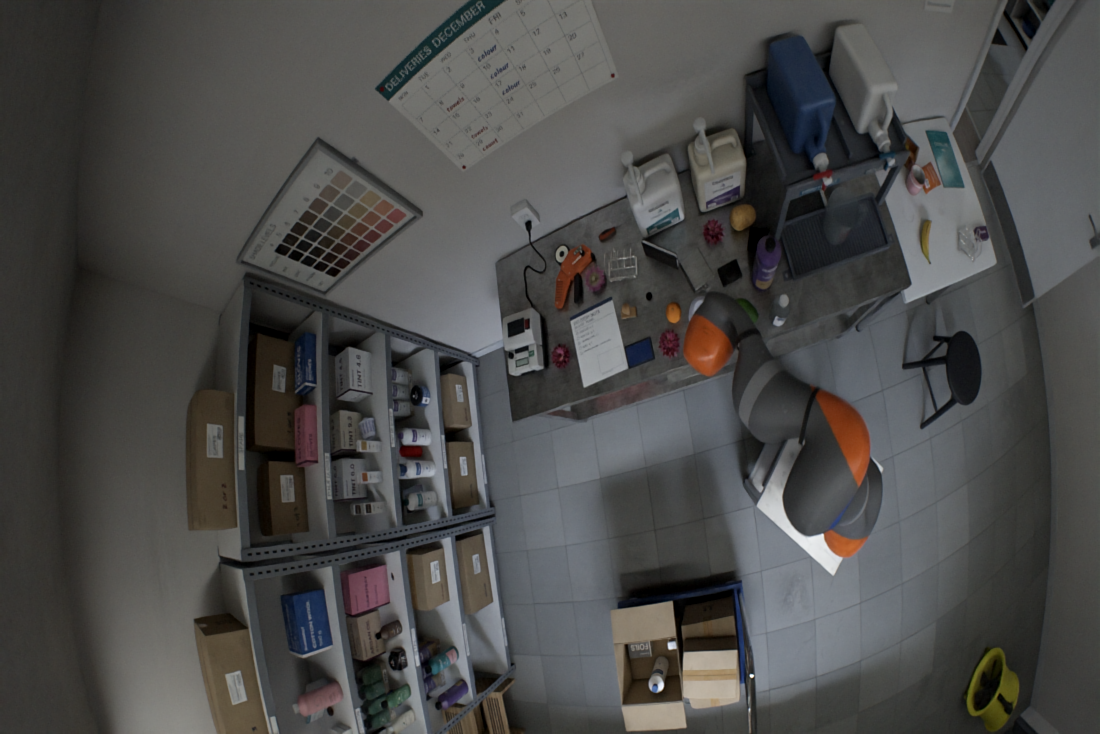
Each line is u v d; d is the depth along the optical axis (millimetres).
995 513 988
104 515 685
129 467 862
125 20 234
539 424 2537
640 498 2171
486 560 2491
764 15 751
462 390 2662
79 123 264
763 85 936
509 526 2562
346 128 900
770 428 684
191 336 1255
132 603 723
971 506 1132
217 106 640
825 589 1599
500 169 1218
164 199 757
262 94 691
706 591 1782
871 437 1569
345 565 1863
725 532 1918
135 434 917
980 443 1136
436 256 1592
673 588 2014
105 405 773
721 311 816
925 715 1034
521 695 2374
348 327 1962
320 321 1602
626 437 2253
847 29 646
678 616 1814
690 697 1417
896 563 1395
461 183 1236
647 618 1683
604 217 1489
